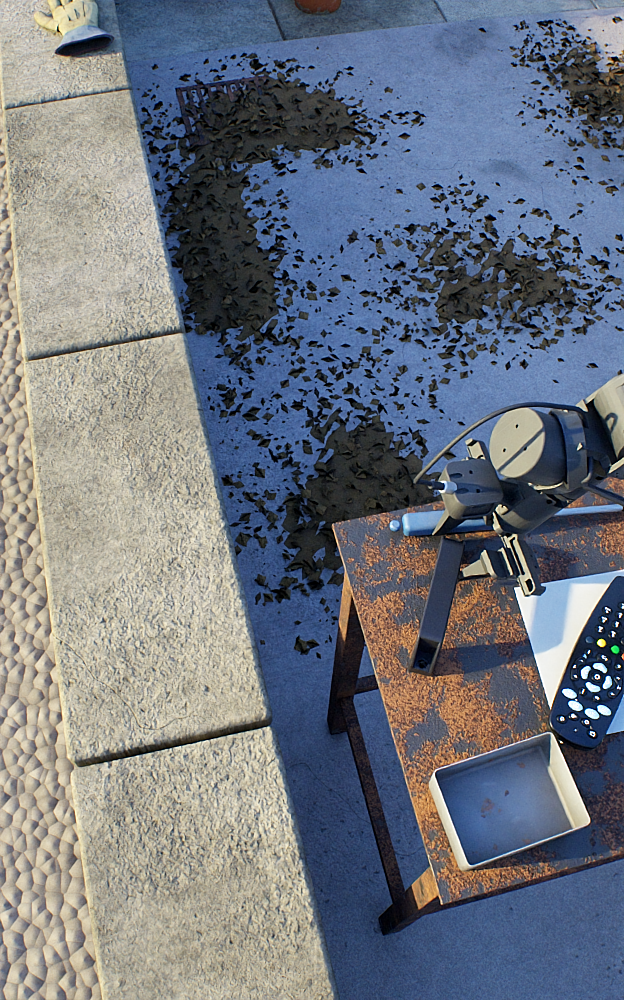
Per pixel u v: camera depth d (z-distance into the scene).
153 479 1.248
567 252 2.154
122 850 1.008
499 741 0.870
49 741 1.570
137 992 0.935
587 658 0.883
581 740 0.841
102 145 1.588
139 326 1.381
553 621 0.932
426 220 2.199
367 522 0.986
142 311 1.396
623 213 2.228
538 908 1.437
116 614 1.149
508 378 1.964
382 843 1.287
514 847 0.818
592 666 0.878
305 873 1.000
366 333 2.019
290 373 1.958
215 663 1.120
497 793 0.842
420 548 0.971
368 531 0.981
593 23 2.648
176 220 2.185
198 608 1.155
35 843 1.484
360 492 1.806
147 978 0.942
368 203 2.225
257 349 1.992
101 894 0.984
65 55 1.714
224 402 1.918
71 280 1.426
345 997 1.369
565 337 2.024
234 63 2.504
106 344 1.375
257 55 2.524
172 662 1.119
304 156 2.309
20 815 1.506
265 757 1.063
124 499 1.232
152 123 2.369
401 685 0.897
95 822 1.023
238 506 1.798
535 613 0.936
